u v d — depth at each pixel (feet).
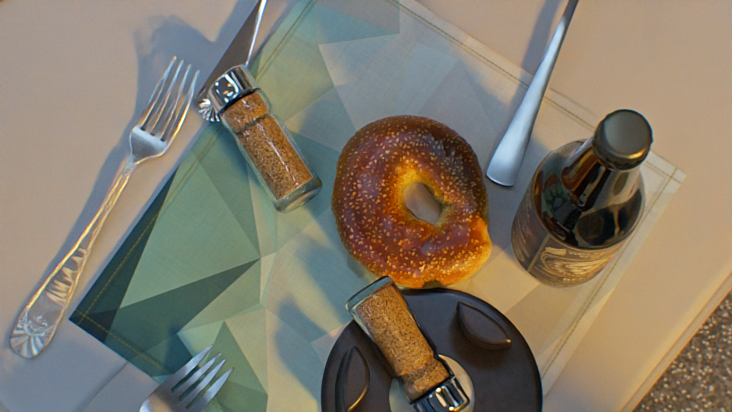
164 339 2.981
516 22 3.138
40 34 3.130
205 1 3.146
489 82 3.100
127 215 3.044
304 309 2.994
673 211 3.048
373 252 2.938
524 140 3.061
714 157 3.074
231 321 2.989
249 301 2.998
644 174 3.057
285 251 3.021
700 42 3.129
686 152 3.076
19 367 2.974
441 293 2.994
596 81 3.109
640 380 2.971
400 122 2.988
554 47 3.090
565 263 2.739
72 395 2.962
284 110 3.086
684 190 3.058
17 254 3.026
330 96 3.093
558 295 3.001
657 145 3.079
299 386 2.960
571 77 3.111
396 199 2.964
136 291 3.002
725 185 3.060
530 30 3.134
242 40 3.103
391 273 2.944
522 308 2.995
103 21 3.137
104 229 3.037
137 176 3.062
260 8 3.115
